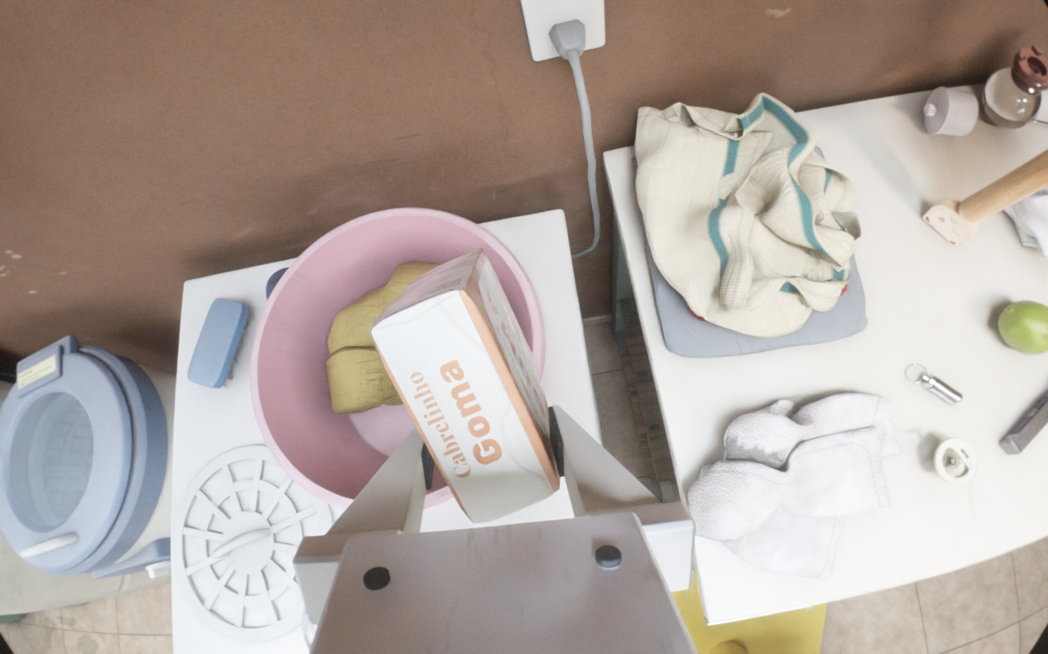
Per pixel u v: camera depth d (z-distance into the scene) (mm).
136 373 853
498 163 697
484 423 200
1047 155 396
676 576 149
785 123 564
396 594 111
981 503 495
